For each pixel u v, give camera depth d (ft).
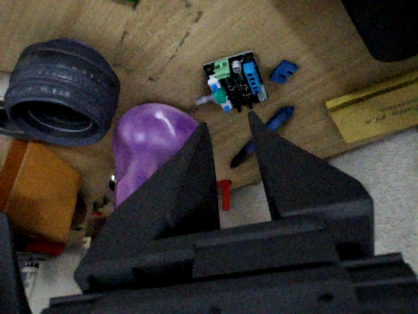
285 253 0.181
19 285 0.602
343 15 0.565
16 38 0.607
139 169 0.749
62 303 0.218
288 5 0.544
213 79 0.684
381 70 0.702
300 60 0.669
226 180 1.326
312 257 0.173
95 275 0.217
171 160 0.343
